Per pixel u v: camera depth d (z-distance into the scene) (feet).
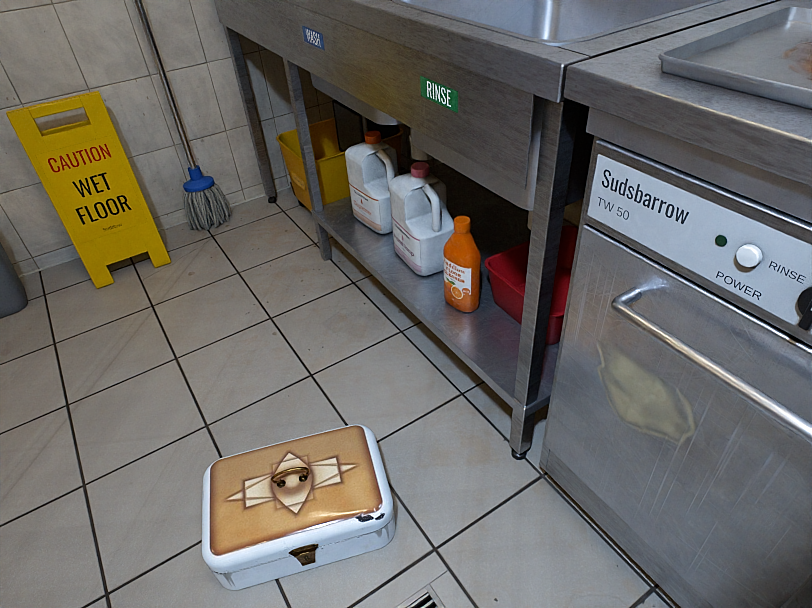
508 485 4.061
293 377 5.031
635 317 2.268
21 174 6.035
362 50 3.622
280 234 6.931
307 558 3.541
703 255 2.059
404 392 4.811
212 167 7.151
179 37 6.178
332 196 6.554
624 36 2.479
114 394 5.009
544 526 3.804
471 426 4.490
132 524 4.009
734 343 2.096
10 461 4.508
